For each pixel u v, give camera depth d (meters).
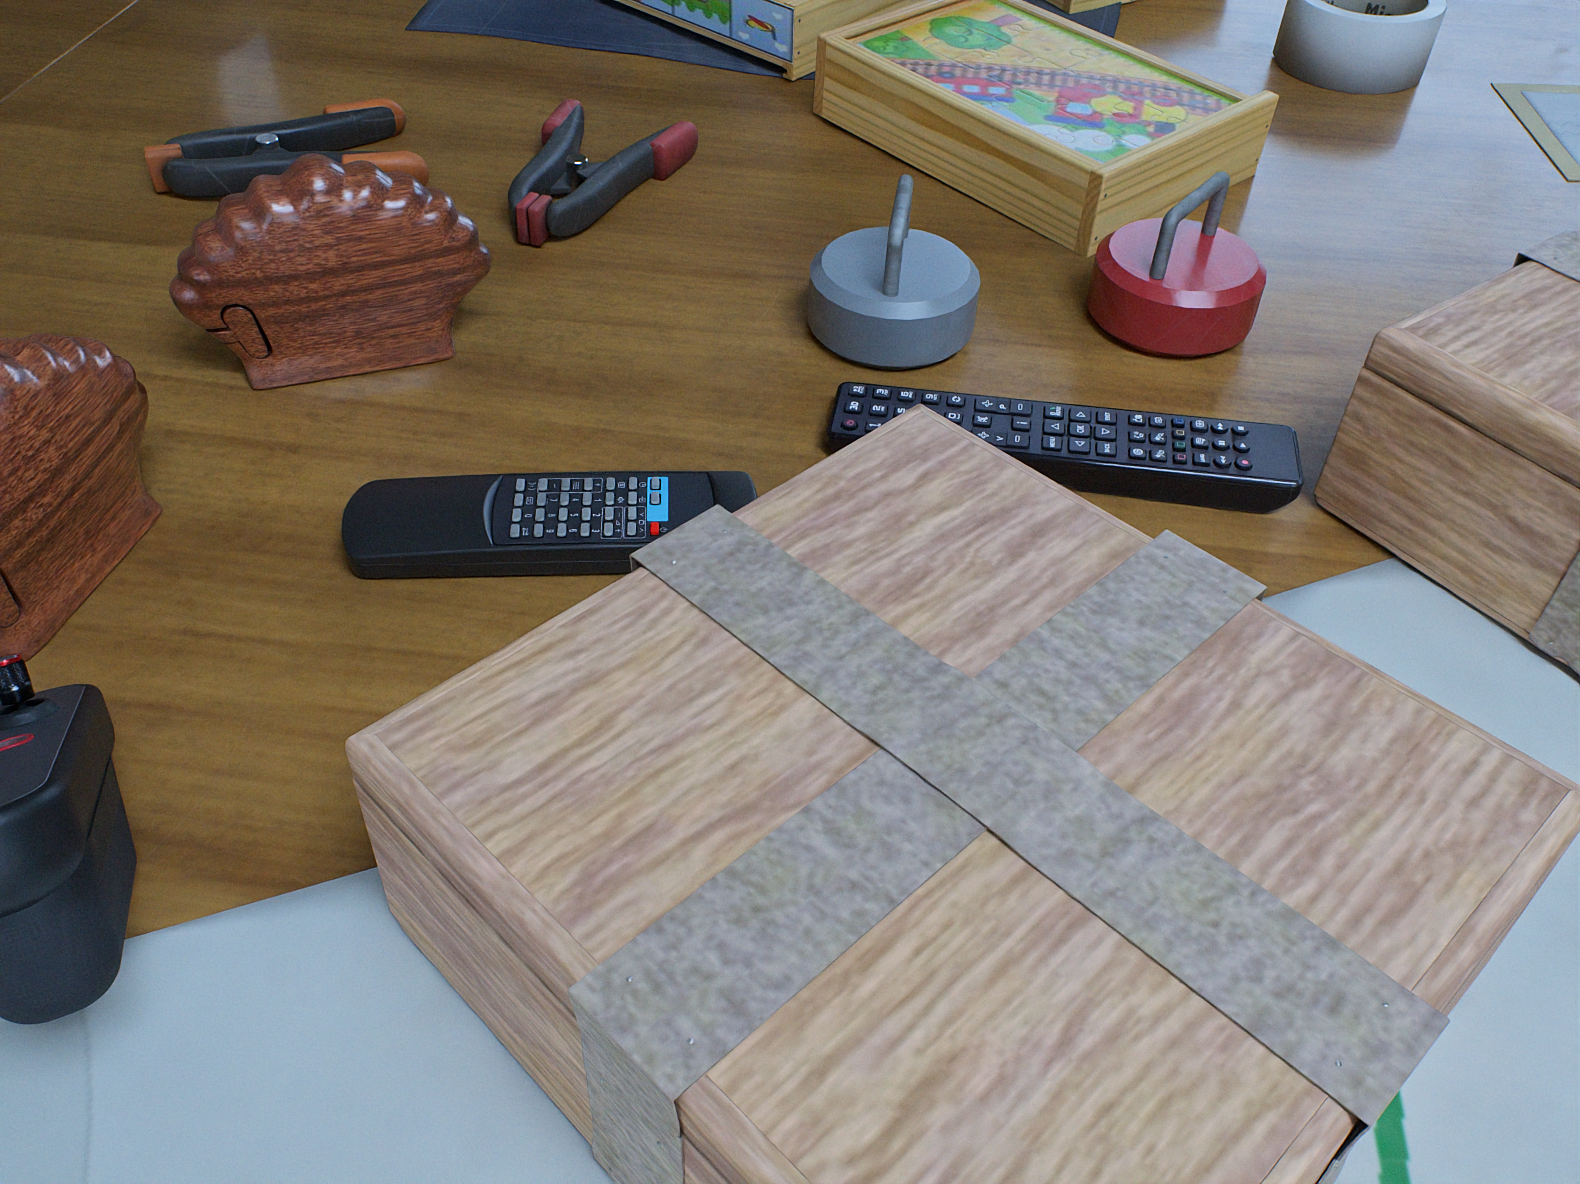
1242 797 0.392
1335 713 0.416
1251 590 0.454
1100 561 0.464
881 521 0.476
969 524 0.476
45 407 0.528
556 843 0.373
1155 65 0.900
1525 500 0.553
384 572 0.583
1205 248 0.737
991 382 0.710
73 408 0.543
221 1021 0.436
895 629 0.435
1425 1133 0.422
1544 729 0.544
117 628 0.562
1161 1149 0.316
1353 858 0.377
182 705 0.533
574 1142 0.411
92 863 0.380
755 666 0.423
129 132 0.884
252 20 1.022
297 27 1.016
